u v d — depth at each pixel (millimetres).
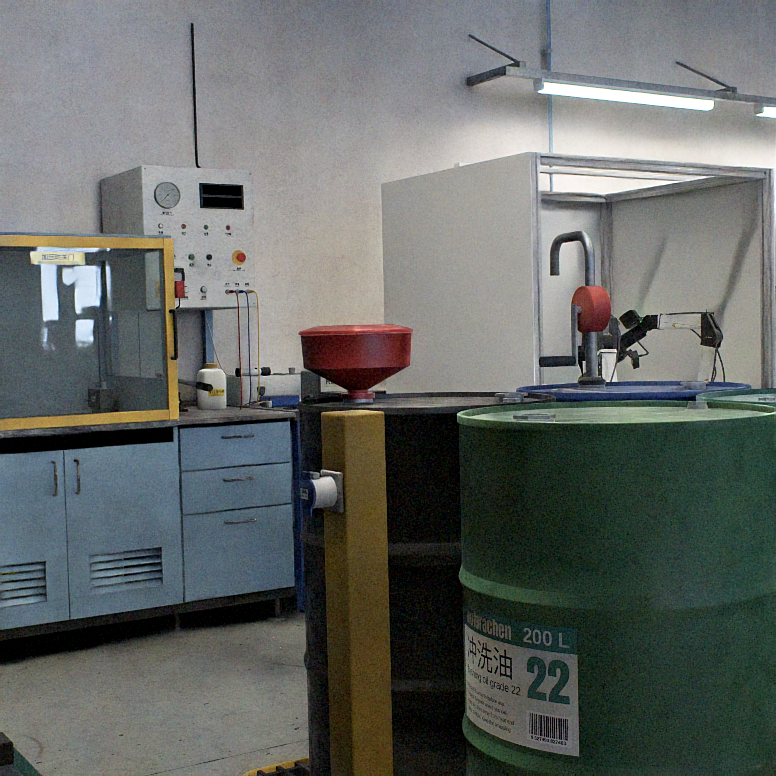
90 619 4609
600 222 5692
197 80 5633
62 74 5301
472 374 4571
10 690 4153
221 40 5692
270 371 5693
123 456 4640
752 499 2021
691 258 5275
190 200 5076
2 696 4085
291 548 5032
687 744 1978
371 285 6159
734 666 2004
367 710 2049
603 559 1967
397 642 2506
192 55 5572
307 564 2685
